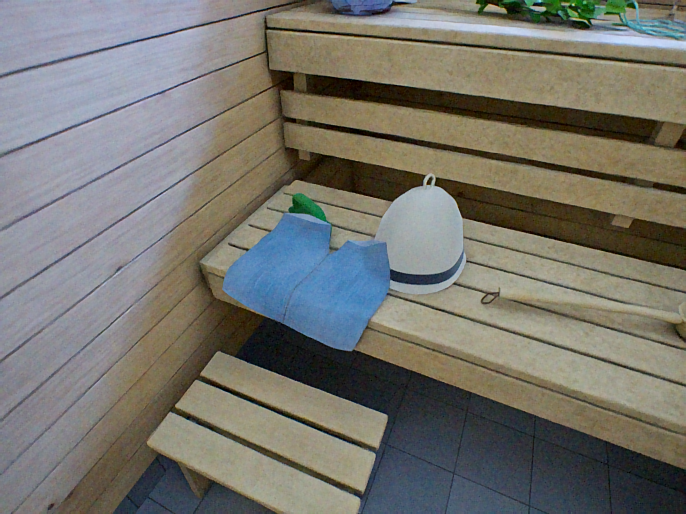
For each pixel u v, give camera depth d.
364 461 0.816
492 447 1.127
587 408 0.664
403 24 0.832
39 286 0.611
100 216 0.679
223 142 0.930
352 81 1.540
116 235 0.720
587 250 0.938
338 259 0.909
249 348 1.348
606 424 0.667
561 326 0.755
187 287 0.946
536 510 1.000
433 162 1.014
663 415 0.612
